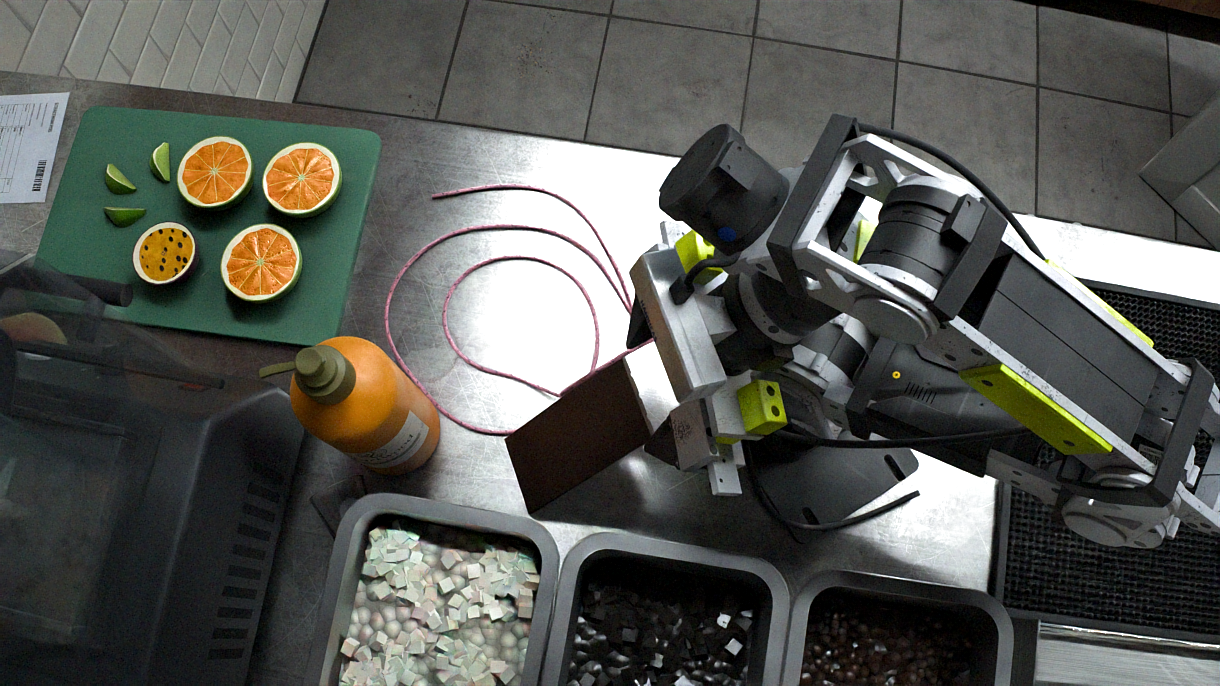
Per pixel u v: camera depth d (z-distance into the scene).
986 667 0.673
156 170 0.895
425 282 0.887
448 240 0.898
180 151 0.913
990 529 0.822
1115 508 0.554
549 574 0.677
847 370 0.678
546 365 0.864
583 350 0.868
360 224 0.891
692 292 0.563
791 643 0.663
